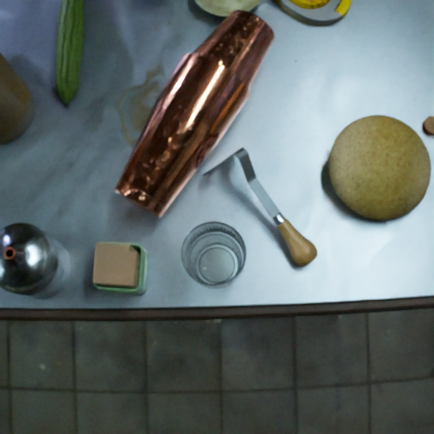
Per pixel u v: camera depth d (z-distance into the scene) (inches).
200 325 62.13
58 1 30.52
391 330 61.11
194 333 61.96
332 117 28.30
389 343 60.81
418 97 28.40
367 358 60.64
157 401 60.47
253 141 28.17
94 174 28.13
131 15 30.05
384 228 27.00
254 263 26.89
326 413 59.47
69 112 28.92
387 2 29.72
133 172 25.24
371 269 26.60
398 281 26.42
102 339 62.15
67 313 26.74
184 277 26.87
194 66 25.34
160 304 26.64
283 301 26.45
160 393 60.73
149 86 29.04
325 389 60.06
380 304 26.27
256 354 61.20
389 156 24.85
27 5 30.59
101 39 29.79
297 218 27.27
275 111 28.47
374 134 25.26
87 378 61.25
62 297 26.87
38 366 61.70
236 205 27.51
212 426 59.66
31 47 29.92
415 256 26.64
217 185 27.76
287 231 25.95
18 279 23.65
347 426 59.02
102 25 29.99
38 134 28.73
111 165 28.19
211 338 61.78
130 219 27.57
